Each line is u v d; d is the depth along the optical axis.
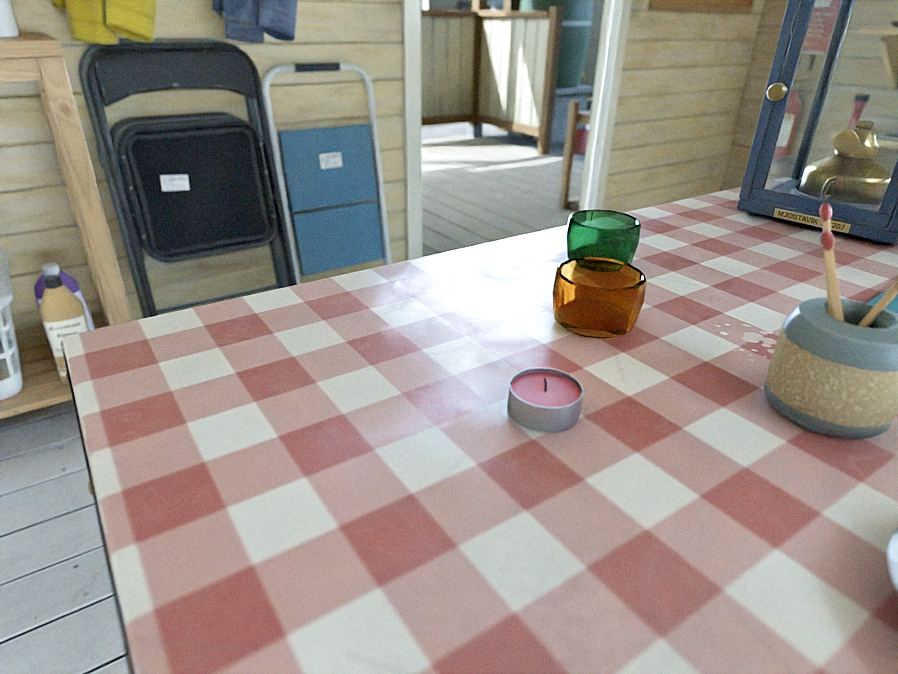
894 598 0.216
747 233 0.584
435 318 0.409
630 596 0.215
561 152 4.661
